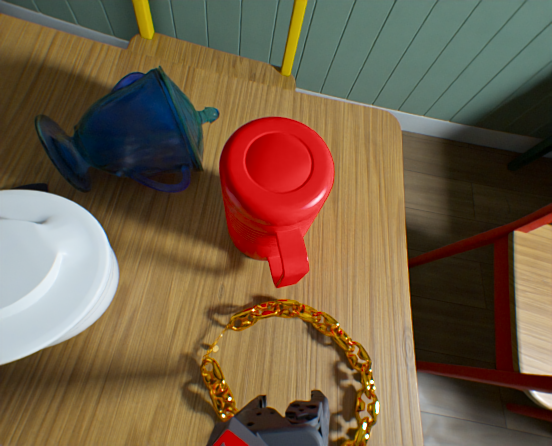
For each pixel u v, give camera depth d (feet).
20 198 0.803
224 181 0.747
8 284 0.704
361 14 3.385
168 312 1.044
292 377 1.042
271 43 3.796
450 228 4.323
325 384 1.053
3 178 1.106
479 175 4.725
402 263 1.257
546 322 2.373
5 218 0.778
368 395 1.016
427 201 4.415
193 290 1.080
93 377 0.953
